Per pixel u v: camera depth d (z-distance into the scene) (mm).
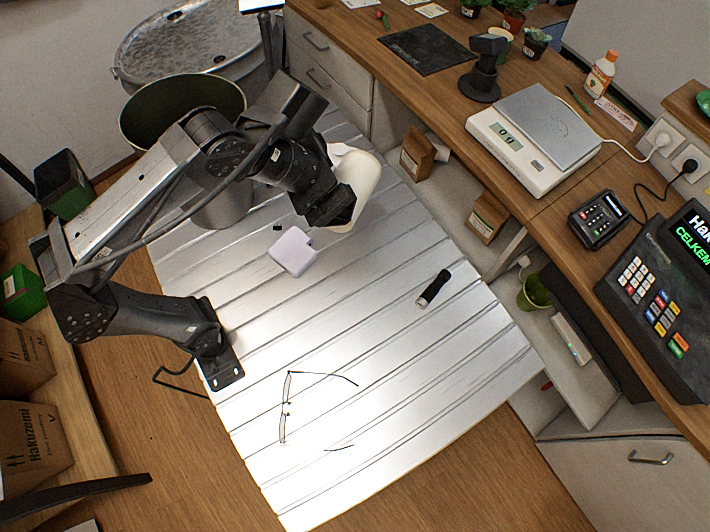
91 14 1242
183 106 736
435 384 713
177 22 1290
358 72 1100
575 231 755
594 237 722
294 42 1368
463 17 1153
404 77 986
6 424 948
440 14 1151
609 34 1226
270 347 742
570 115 860
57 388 1259
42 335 1334
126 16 1343
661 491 742
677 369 578
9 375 1085
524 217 800
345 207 527
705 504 650
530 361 727
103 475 1128
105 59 1440
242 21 1262
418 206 883
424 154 1224
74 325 363
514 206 813
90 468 1135
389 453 656
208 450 1393
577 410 1008
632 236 780
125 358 1545
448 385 710
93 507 1248
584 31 1315
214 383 708
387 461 649
